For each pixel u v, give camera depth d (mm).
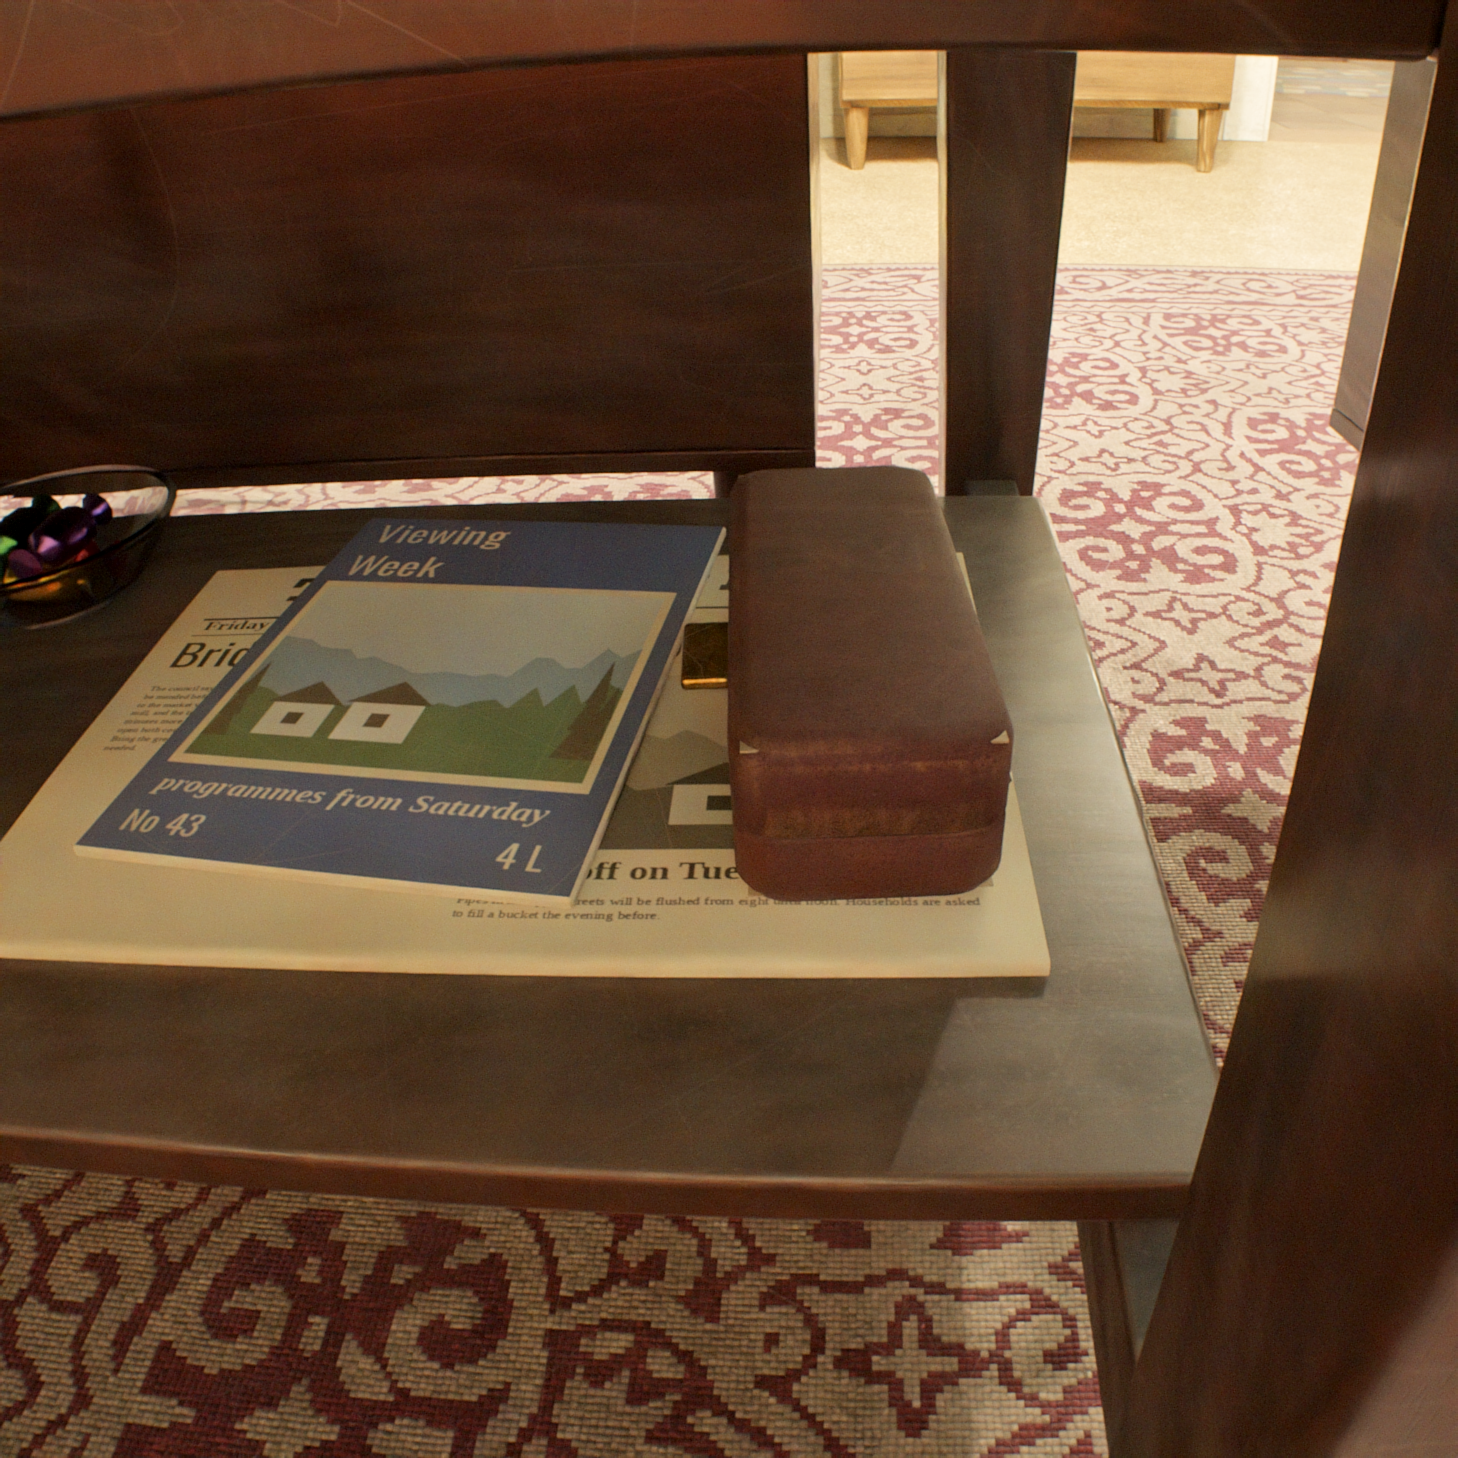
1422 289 83
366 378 513
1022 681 386
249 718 372
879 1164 242
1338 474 919
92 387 521
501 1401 366
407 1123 255
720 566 449
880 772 273
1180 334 1219
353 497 955
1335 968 103
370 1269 406
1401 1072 89
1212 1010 485
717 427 517
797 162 451
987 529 475
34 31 128
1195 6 121
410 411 521
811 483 384
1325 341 1199
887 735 272
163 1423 358
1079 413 1036
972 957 283
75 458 542
